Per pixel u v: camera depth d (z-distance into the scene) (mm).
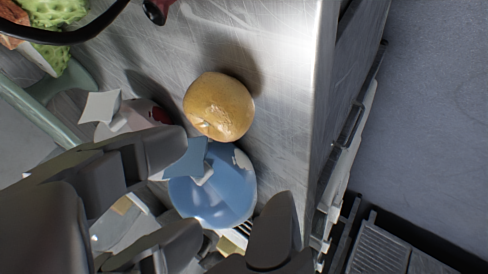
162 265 160
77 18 383
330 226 1825
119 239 1270
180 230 173
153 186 1177
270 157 377
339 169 1057
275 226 110
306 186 381
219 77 271
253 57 254
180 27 283
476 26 1055
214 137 283
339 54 548
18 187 107
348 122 1037
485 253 1982
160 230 173
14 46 347
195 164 313
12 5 318
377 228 2189
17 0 324
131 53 388
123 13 325
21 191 96
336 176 1041
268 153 372
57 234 77
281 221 113
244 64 268
